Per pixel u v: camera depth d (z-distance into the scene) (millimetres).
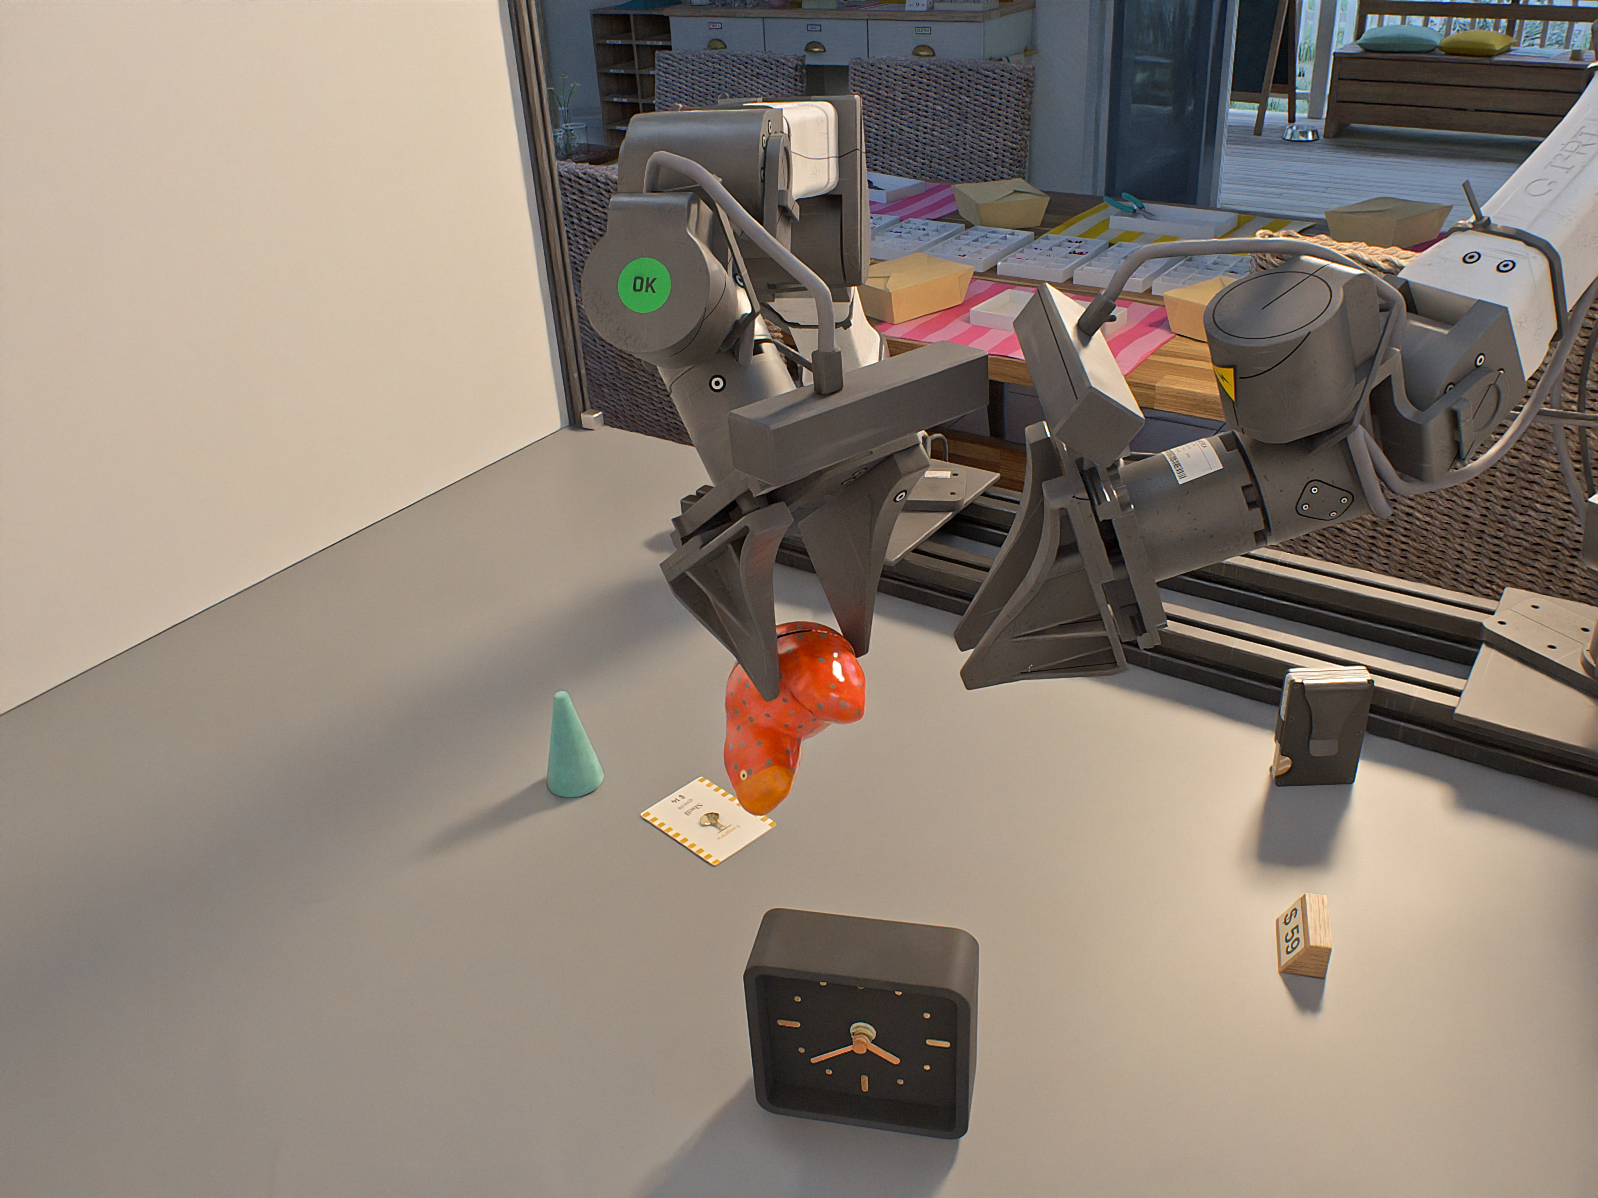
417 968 778
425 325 1308
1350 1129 646
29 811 930
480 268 1349
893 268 2159
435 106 1252
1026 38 5097
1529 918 762
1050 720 963
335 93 1159
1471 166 6048
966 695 997
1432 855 815
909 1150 651
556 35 6495
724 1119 674
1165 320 2054
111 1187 653
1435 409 572
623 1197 636
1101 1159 640
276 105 1114
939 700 993
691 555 618
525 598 1165
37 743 1005
